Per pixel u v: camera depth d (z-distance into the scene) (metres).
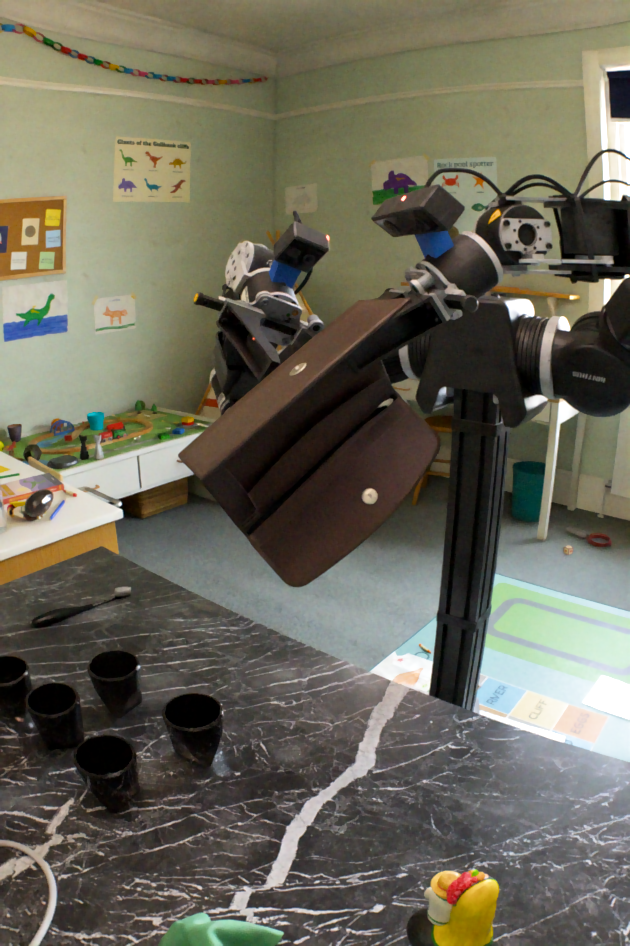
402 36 3.247
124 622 0.937
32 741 0.649
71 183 3.054
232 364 0.770
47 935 0.407
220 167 3.864
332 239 4.087
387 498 0.564
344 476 0.568
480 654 0.931
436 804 0.588
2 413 3.067
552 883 0.464
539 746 0.663
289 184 4.195
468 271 0.504
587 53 2.638
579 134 2.854
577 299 3.157
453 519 0.850
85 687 0.769
